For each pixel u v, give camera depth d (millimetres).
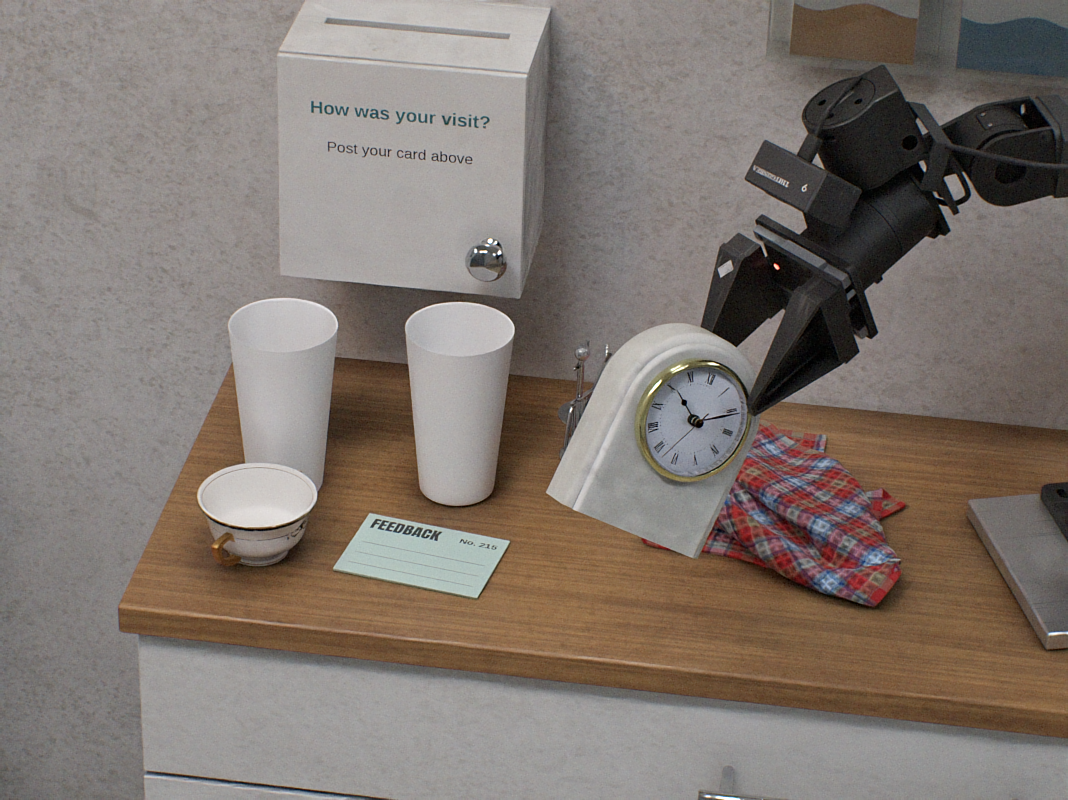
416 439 2466
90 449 2777
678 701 2323
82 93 2594
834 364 2169
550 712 2347
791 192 2120
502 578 2391
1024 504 2472
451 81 2381
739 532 2408
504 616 2346
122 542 2824
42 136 2621
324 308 2452
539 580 2390
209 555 2409
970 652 2320
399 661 2330
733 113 2509
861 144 2151
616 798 2379
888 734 2308
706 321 2198
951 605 2374
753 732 2327
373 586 2377
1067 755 2292
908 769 2322
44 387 2751
